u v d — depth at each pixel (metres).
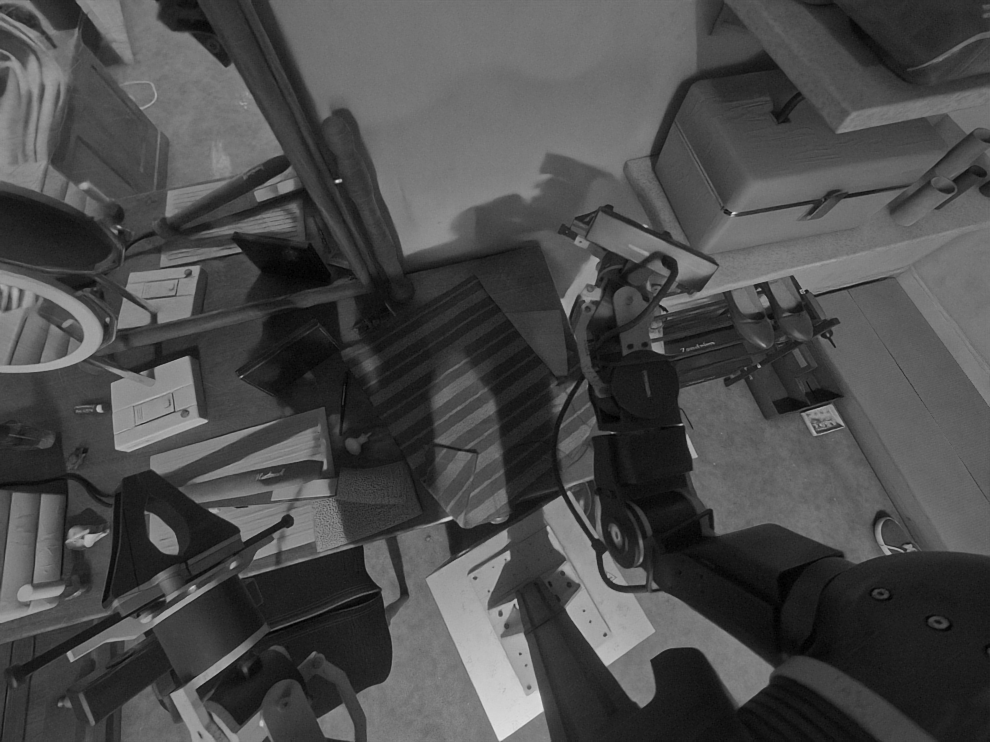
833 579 0.200
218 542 0.303
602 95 0.517
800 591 0.207
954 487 1.223
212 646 0.258
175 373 0.625
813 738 0.139
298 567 0.761
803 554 0.232
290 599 0.757
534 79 0.474
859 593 0.181
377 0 0.365
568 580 0.780
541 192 0.651
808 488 1.310
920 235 0.577
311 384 0.643
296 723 0.261
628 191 0.705
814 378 1.445
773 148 0.451
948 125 0.663
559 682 0.324
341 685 0.303
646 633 0.760
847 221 0.550
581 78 0.488
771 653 0.225
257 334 0.676
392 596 1.199
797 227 0.537
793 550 0.238
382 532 0.561
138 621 0.252
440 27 0.399
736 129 0.463
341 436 0.612
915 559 0.185
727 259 0.561
